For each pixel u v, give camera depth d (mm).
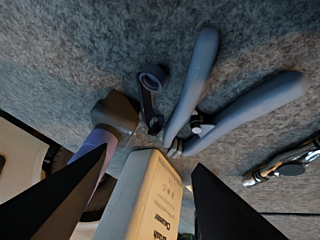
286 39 102
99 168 61
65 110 228
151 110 164
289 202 244
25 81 205
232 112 133
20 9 136
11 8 137
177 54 127
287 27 97
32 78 197
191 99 129
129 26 122
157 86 138
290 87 102
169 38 120
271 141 166
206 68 106
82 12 124
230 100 144
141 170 209
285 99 107
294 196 229
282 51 107
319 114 131
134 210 170
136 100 176
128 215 168
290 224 289
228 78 130
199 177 71
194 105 134
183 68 135
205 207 62
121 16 118
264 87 118
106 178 1576
